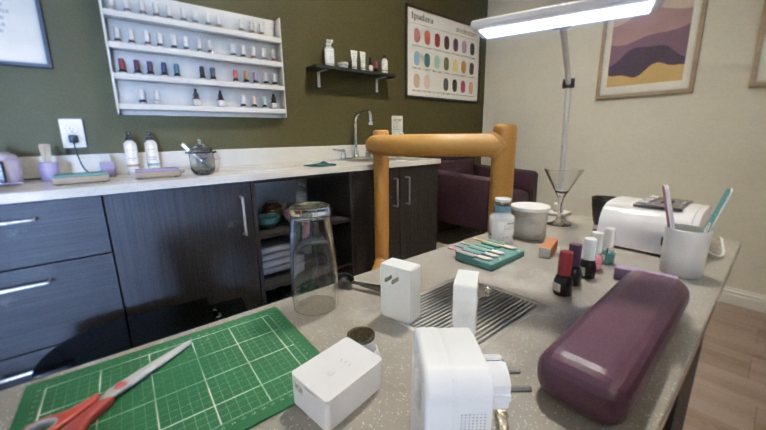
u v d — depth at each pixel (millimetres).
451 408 211
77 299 1099
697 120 2024
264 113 1872
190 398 360
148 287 1225
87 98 1399
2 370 1008
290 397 361
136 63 1450
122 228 1148
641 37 2164
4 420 335
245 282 1456
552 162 2741
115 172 1361
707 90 1969
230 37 1700
